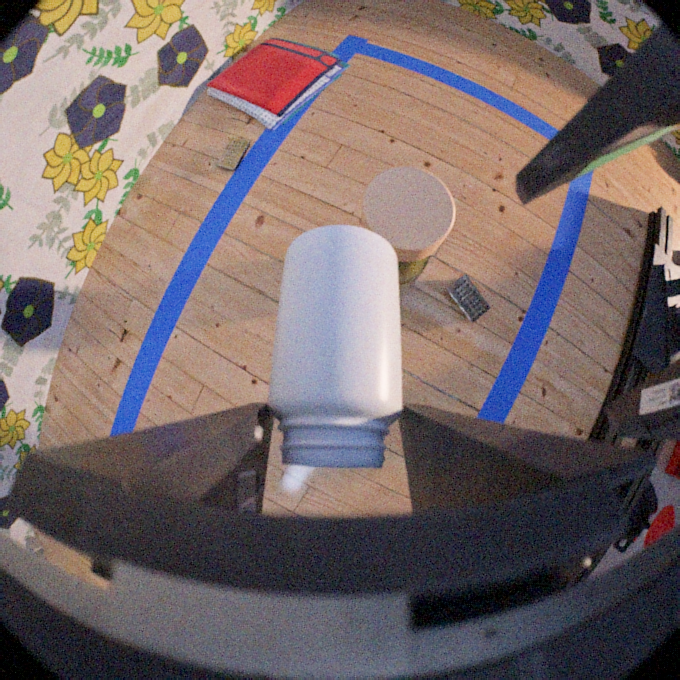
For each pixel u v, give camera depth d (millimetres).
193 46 336
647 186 384
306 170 411
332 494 387
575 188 392
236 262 408
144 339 409
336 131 412
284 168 412
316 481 389
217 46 376
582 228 388
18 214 243
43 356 384
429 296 394
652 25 142
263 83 403
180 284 411
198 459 51
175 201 418
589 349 380
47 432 413
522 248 392
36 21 85
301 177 410
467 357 388
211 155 420
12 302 288
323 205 407
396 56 417
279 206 410
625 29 211
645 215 383
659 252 334
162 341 408
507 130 401
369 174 406
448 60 413
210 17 312
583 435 373
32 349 355
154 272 414
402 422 122
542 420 379
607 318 380
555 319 385
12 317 296
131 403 406
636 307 369
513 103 403
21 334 323
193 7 270
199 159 421
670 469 1005
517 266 391
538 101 402
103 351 413
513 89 405
